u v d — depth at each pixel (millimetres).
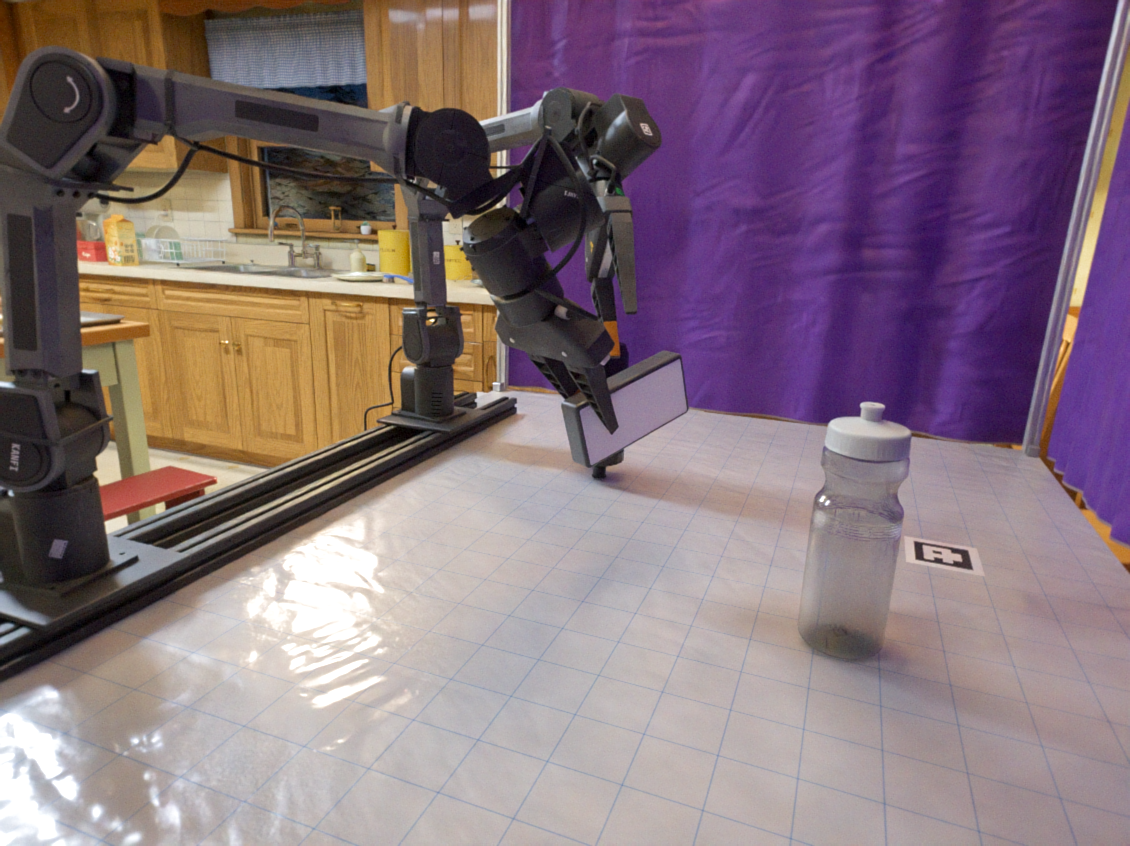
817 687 592
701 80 1331
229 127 559
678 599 723
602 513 930
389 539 837
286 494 961
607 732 532
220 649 619
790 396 1398
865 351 1331
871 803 475
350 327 3045
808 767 505
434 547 820
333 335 3086
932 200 1236
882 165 1255
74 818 446
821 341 1344
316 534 844
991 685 604
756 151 1315
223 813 452
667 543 849
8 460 595
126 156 606
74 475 635
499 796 470
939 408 1309
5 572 653
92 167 601
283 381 3242
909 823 461
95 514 652
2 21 3644
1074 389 1117
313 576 746
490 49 2868
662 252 1435
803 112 1284
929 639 668
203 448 3604
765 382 1418
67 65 523
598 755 509
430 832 442
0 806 454
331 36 3354
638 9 1327
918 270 1268
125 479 1909
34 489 605
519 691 575
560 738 524
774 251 1354
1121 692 602
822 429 1354
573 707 558
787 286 1360
